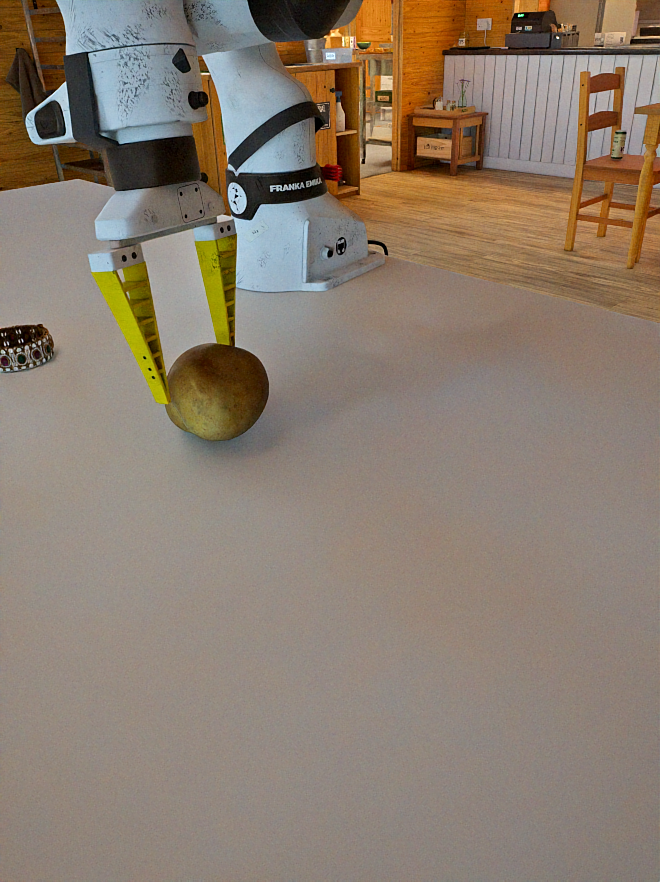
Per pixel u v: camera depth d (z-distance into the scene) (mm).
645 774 314
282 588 426
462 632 390
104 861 289
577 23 6569
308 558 449
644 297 3266
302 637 391
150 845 294
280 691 360
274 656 380
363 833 295
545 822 296
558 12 6657
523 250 3998
